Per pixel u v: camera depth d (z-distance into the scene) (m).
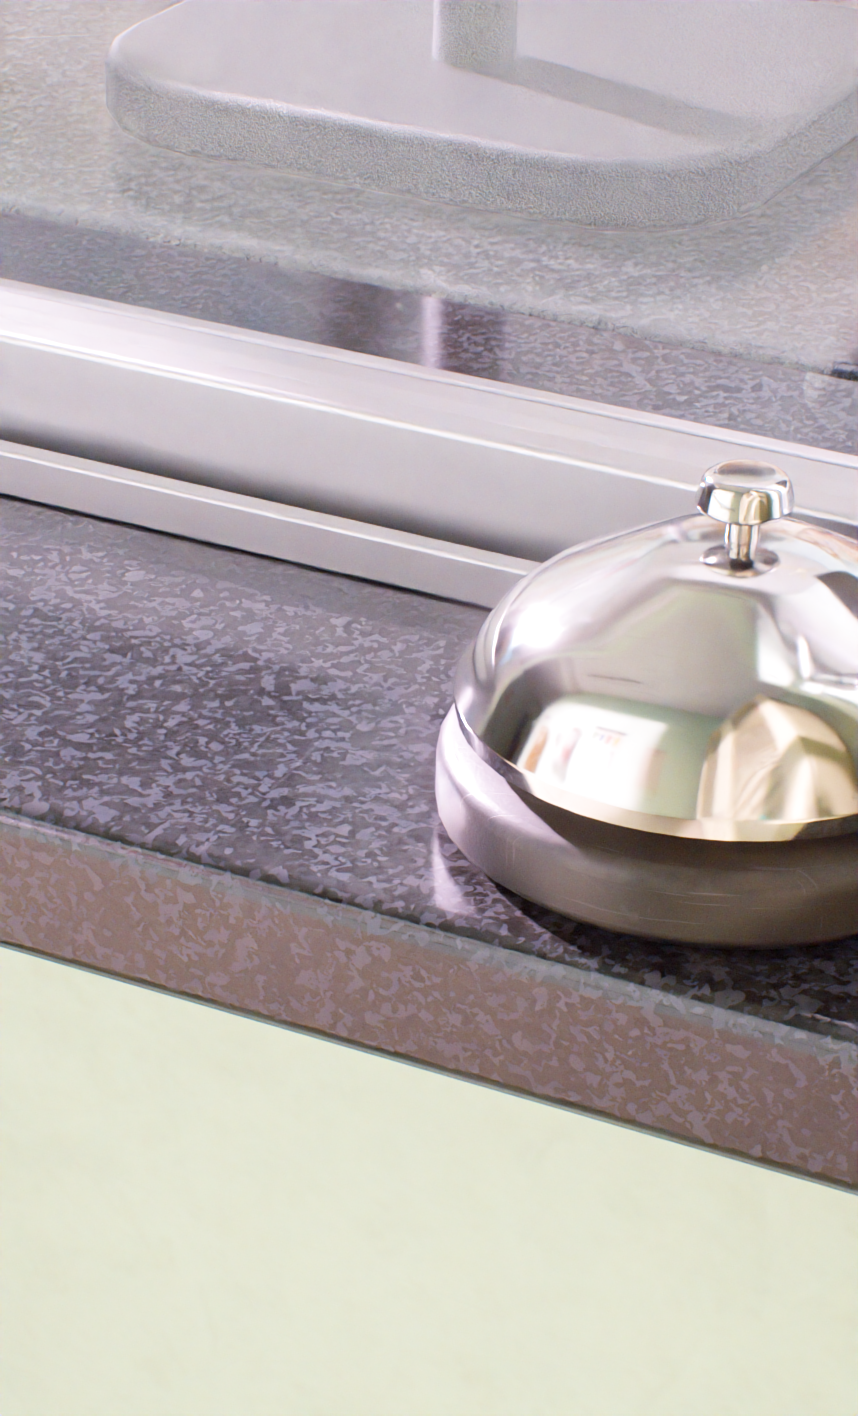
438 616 0.520
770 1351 0.500
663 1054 0.439
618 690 0.436
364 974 0.455
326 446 0.532
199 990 0.469
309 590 0.527
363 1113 0.514
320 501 0.537
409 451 0.525
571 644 0.442
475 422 0.523
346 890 0.454
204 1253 0.542
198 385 0.537
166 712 0.493
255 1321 0.543
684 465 0.511
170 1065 0.527
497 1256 0.515
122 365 0.542
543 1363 0.521
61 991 0.530
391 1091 0.510
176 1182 0.538
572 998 0.442
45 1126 0.545
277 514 0.531
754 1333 0.500
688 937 0.438
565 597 0.449
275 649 0.510
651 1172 0.495
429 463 0.525
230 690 0.499
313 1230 0.529
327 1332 0.538
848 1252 0.486
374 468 0.530
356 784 0.477
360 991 0.457
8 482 0.551
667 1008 0.436
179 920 0.465
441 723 0.492
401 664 0.507
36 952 0.480
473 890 0.454
